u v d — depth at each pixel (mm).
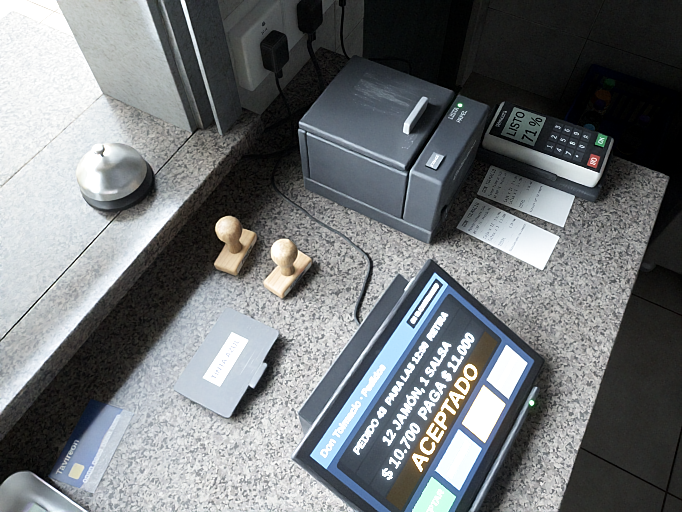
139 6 552
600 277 679
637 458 1425
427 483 519
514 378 581
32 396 549
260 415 597
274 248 624
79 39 661
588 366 621
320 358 630
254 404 603
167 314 660
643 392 1513
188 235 717
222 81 648
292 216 731
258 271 689
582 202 738
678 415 1480
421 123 638
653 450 1434
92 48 662
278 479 564
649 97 1857
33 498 555
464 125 639
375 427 516
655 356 1565
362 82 674
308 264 676
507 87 2126
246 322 637
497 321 593
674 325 1613
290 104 837
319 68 802
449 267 689
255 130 718
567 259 693
